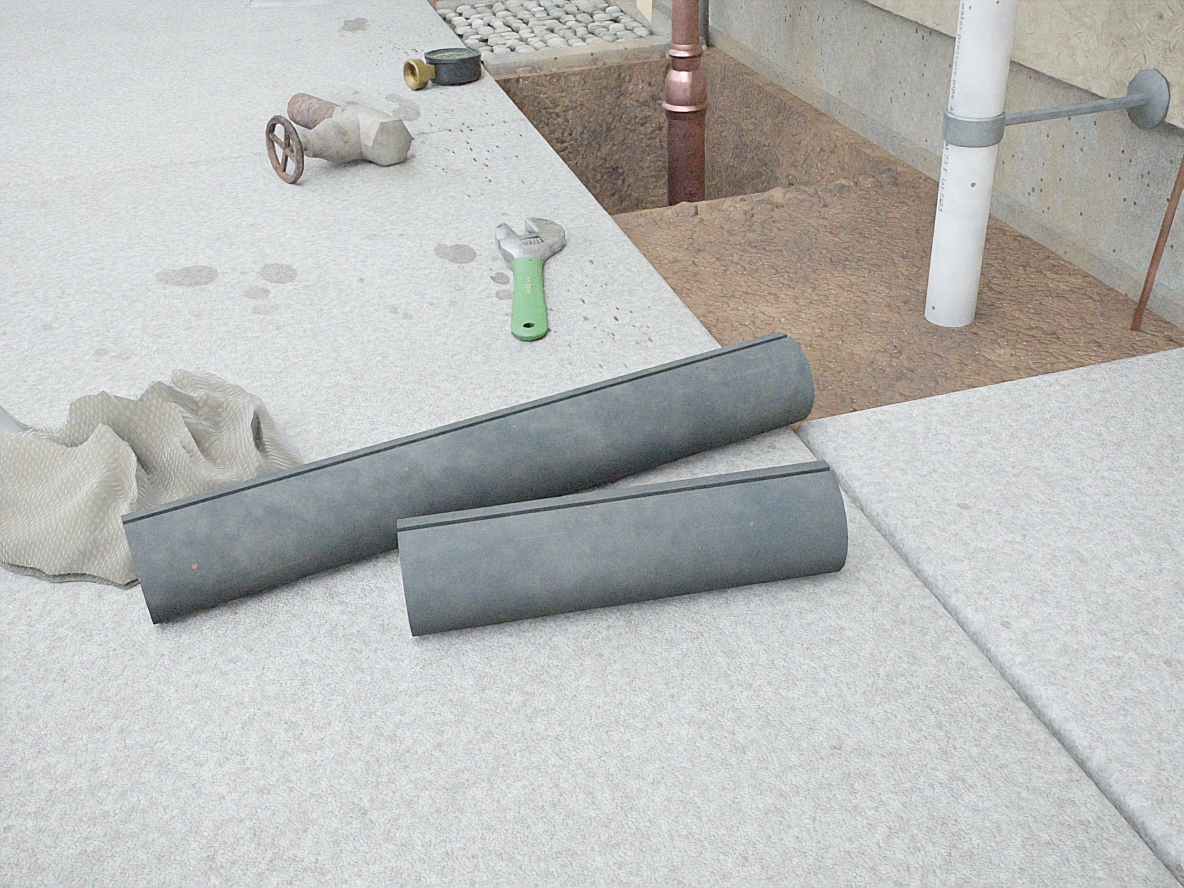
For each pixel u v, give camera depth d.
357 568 0.585
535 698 0.502
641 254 0.906
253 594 0.571
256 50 1.531
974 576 0.557
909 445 0.657
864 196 1.028
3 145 1.221
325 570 0.571
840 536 0.533
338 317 0.833
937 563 0.567
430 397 0.729
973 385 0.740
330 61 1.464
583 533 0.519
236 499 0.547
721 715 0.488
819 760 0.465
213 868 0.435
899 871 0.420
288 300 0.862
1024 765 0.459
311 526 0.551
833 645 0.521
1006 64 0.721
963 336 0.797
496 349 0.780
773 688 0.500
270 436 0.650
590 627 0.539
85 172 1.135
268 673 0.523
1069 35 0.845
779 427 0.663
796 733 0.478
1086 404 0.685
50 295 0.889
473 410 0.713
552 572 0.516
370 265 0.910
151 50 1.556
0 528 0.591
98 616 0.562
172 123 1.264
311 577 0.580
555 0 1.727
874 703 0.490
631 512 0.525
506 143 1.154
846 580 0.559
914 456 0.647
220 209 1.031
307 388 0.746
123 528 0.580
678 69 1.231
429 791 0.461
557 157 1.111
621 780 0.461
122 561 0.577
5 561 0.590
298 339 0.806
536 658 0.523
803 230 0.969
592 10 1.660
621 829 0.441
